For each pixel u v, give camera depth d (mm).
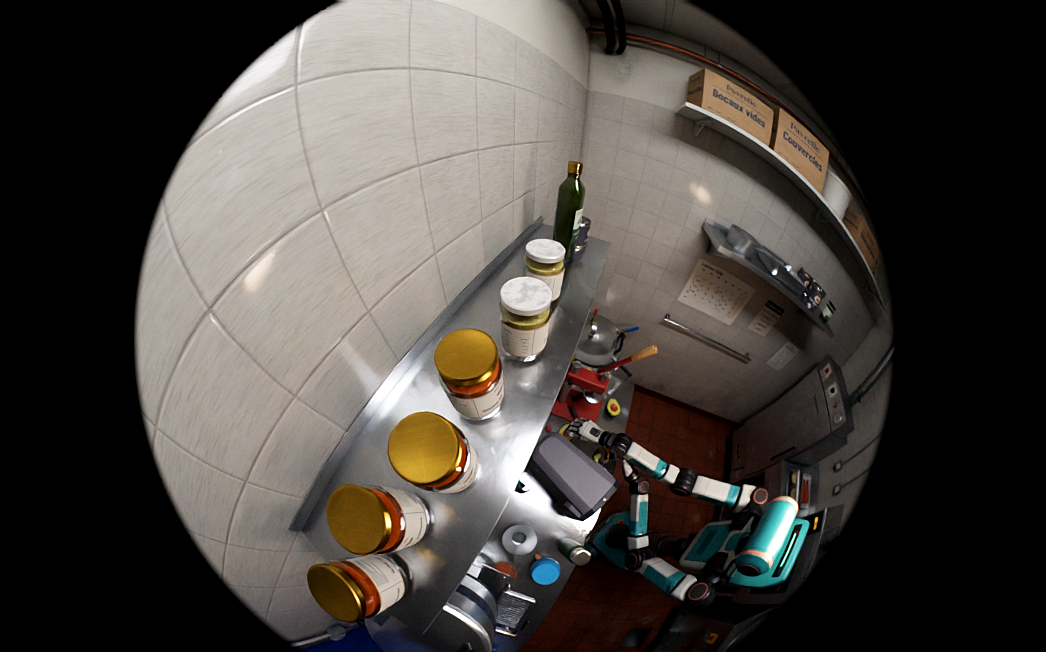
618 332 1471
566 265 600
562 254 406
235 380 107
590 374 869
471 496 266
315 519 198
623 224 1113
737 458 1280
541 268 428
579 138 806
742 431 1399
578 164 406
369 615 84
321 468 236
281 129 63
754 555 143
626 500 1445
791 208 431
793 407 804
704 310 1186
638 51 334
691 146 611
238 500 80
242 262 94
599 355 1360
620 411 1072
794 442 663
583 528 729
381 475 271
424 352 416
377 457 288
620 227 1134
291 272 151
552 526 743
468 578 457
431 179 273
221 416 86
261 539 90
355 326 258
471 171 340
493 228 496
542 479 778
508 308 322
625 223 1103
